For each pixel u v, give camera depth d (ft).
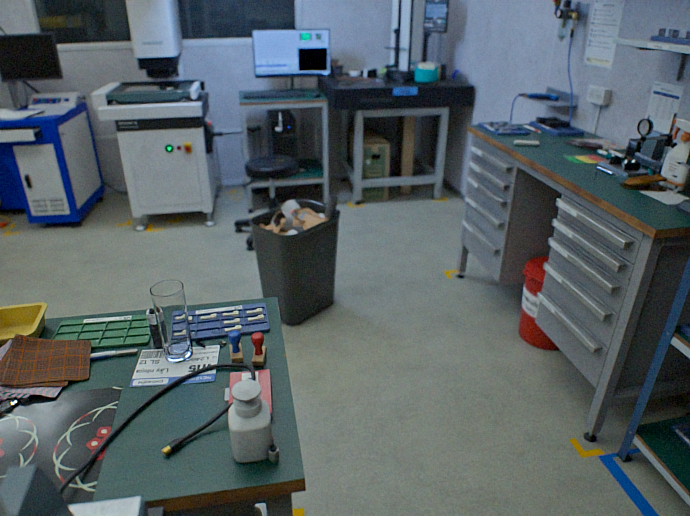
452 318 8.141
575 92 8.128
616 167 6.025
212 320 3.428
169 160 10.629
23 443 2.460
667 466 4.922
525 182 7.059
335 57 13.058
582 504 5.069
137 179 10.694
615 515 4.943
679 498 5.092
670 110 6.269
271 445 2.374
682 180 5.326
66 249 10.358
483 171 7.682
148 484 2.269
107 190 13.448
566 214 5.896
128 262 9.845
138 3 9.717
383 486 5.302
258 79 12.939
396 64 12.081
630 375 5.617
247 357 3.104
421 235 11.001
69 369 2.925
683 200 4.871
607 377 5.385
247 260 9.933
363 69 13.333
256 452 2.359
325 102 11.291
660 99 6.410
